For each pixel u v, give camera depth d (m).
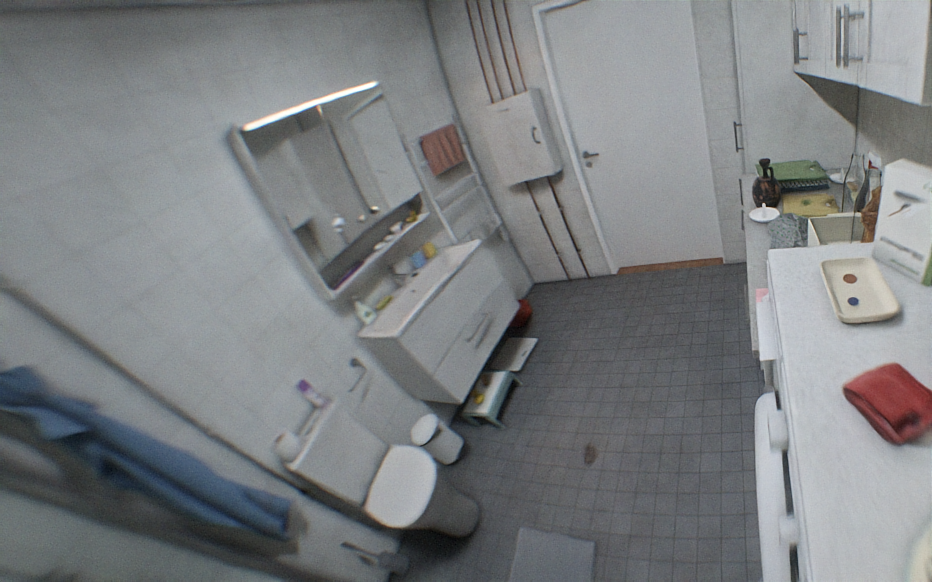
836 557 0.202
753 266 0.995
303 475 0.439
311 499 0.477
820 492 0.247
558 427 1.505
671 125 1.952
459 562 0.867
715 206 2.275
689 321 2.105
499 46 1.388
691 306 2.220
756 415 0.551
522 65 1.499
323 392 0.692
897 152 1.127
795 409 0.316
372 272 1.051
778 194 1.271
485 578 0.844
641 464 1.357
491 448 1.374
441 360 1.176
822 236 1.002
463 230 1.765
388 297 1.111
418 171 1.303
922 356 0.350
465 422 1.488
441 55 1.313
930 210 0.387
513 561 0.936
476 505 1.103
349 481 0.635
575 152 1.940
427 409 1.319
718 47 1.591
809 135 1.545
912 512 0.221
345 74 0.701
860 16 0.515
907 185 0.397
